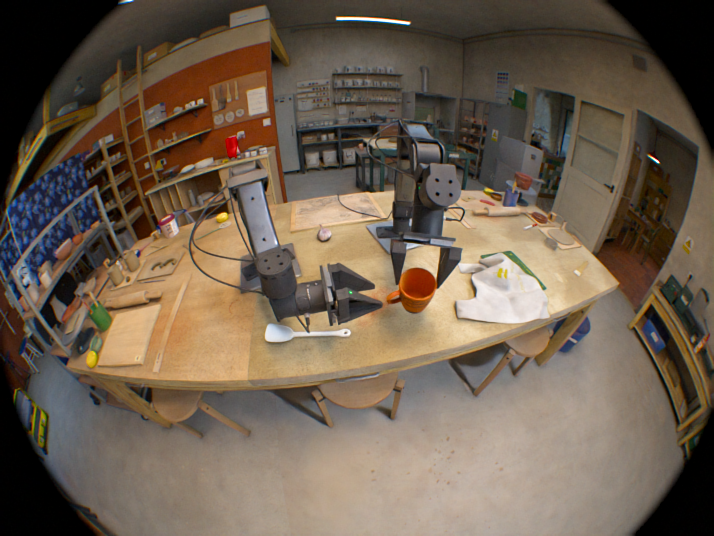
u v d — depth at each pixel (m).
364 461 0.941
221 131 1.938
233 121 1.897
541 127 4.498
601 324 1.415
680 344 0.553
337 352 0.563
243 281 0.744
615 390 0.930
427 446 0.984
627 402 0.807
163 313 0.639
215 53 1.272
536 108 4.093
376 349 0.569
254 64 1.526
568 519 0.401
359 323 0.629
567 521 0.393
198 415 1.038
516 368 1.268
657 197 1.901
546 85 1.861
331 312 0.432
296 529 0.632
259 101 1.831
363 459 0.949
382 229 0.946
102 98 0.837
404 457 0.949
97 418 0.729
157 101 1.364
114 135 1.319
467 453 0.924
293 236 0.960
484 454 0.902
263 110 1.914
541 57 1.605
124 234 1.978
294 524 0.653
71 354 0.406
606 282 0.719
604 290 0.681
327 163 4.218
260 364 0.531
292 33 2.560
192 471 0.760
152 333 0.571
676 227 1.514
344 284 0.492
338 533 0.634
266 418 1.094
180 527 0.438
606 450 0.632
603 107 1.117
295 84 3.387
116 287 0.729
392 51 3.161
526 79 2.155
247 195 0.432
